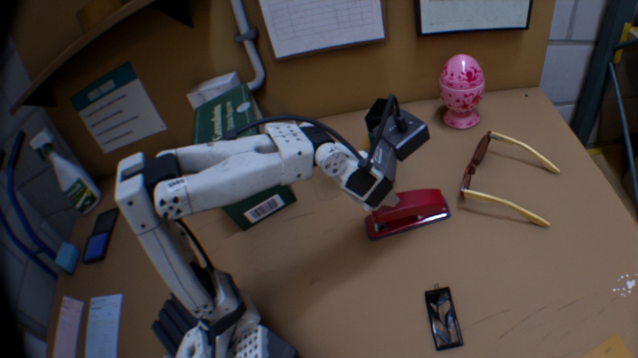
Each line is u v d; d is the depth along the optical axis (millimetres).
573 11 642
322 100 558
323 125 236
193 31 336
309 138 223
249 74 449
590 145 1058
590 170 544
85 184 269
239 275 331
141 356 183
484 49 605
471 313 352
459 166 523
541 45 640
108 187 354
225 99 376
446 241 421
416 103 640
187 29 327
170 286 126
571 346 330
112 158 361
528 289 381
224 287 198
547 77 768
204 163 164
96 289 200
